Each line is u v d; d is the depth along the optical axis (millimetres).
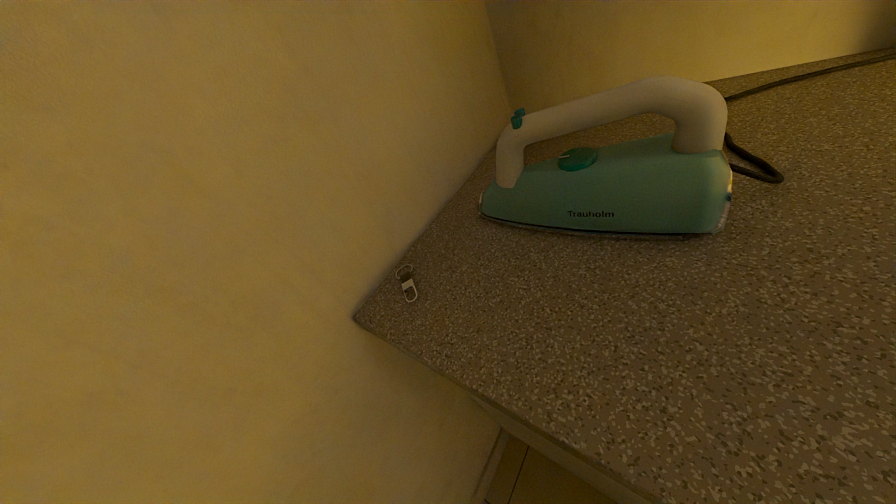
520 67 596
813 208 242
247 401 317
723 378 186
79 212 209
